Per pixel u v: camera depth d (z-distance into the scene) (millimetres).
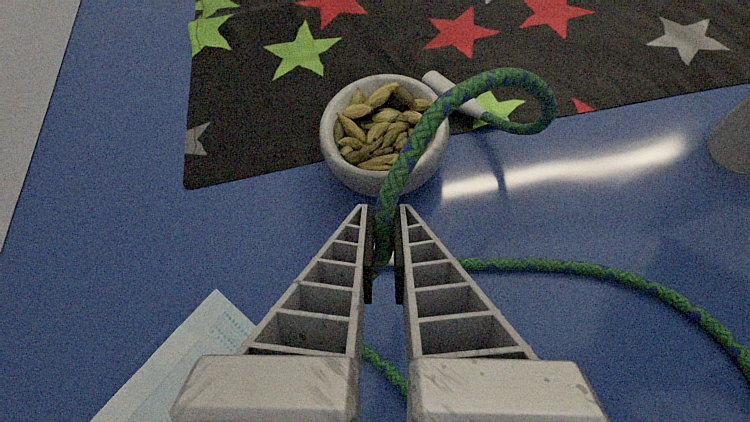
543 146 223
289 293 83
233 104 270
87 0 353
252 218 226
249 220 226
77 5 347
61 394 194
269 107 264
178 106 277
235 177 241
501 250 198
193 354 192
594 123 226
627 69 240
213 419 56
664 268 185
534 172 216
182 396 58
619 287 183
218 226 227
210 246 221
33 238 240
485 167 222
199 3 329
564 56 251
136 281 217
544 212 205
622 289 183
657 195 201
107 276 221
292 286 85
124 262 224
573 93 237
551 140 224
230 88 277
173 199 240
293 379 60
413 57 268
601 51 249
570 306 182
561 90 239
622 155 214
